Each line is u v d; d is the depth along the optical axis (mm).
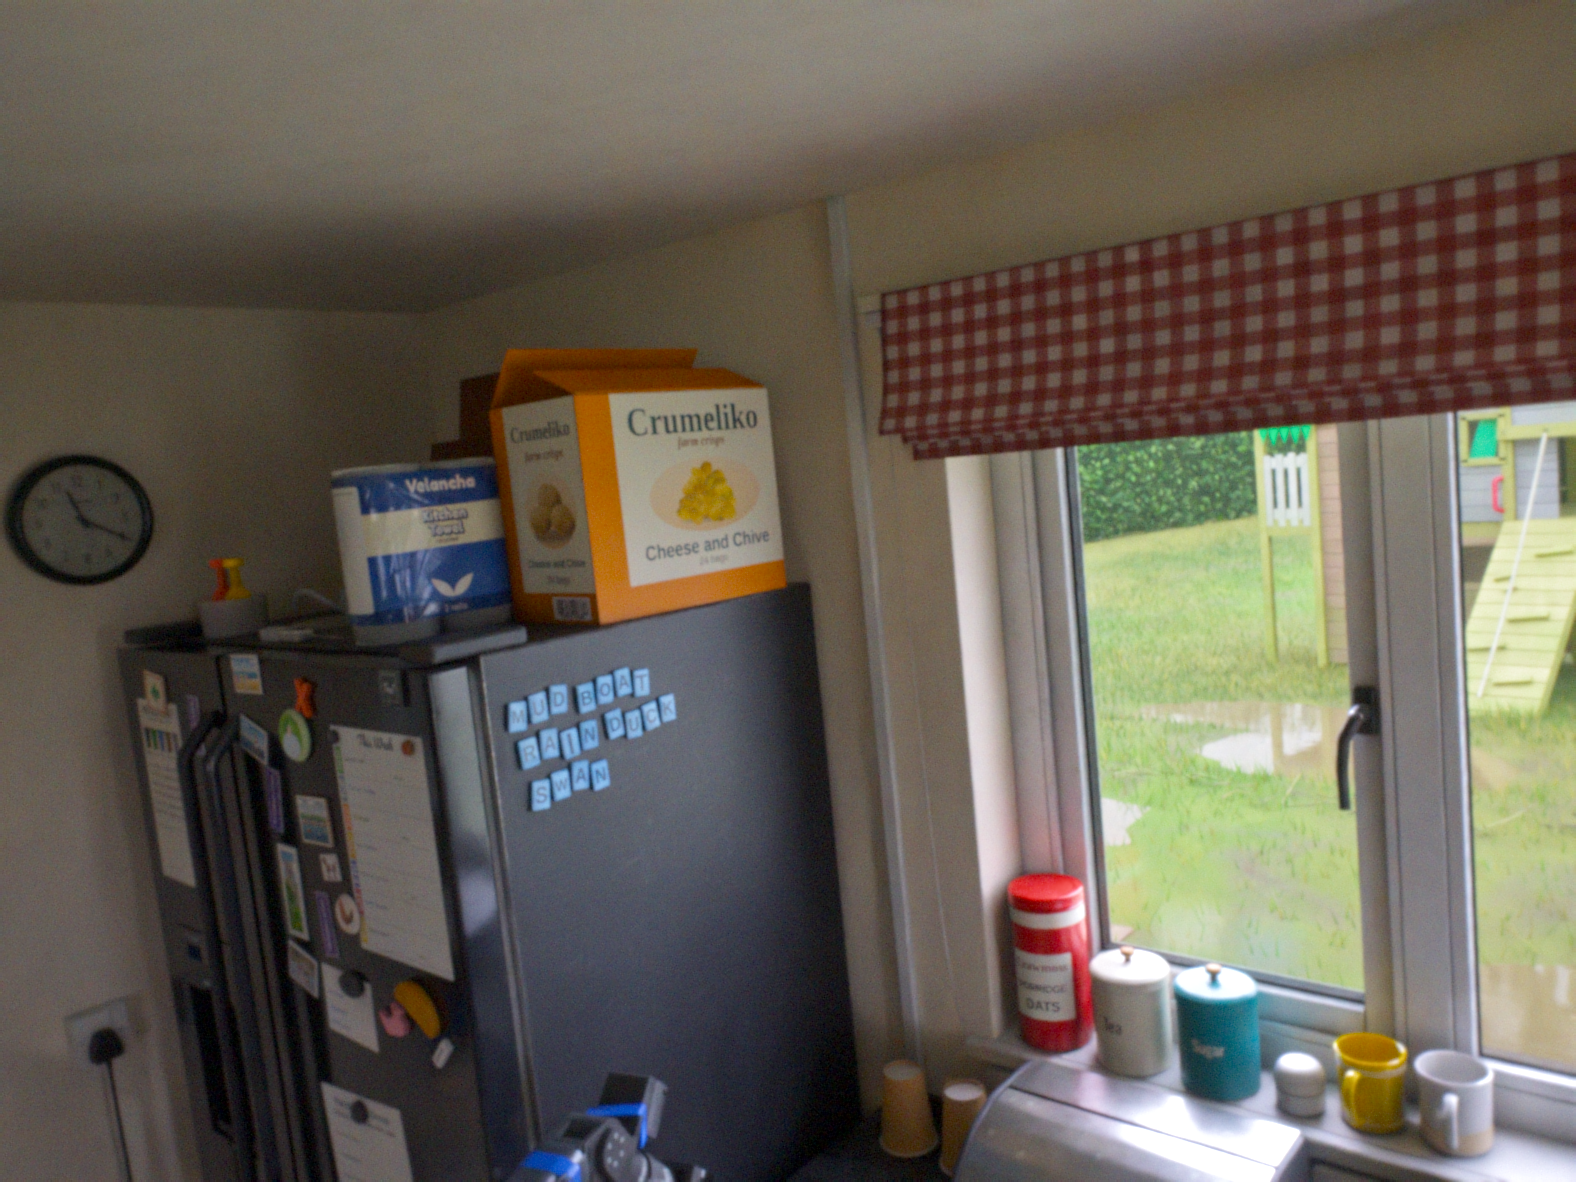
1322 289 1320
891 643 1855
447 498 1655
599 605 1599
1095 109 1450
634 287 2108
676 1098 1676
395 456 2493
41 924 1998
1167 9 1124
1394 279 1272
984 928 1821
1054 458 1772
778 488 1959
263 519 2283
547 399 1767
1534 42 1215
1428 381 1292
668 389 1684
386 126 1242
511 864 1469
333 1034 1666
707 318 2006
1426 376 1292
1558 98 1209
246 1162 1797
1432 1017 1528
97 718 2063
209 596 2206
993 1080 1803
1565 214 1170
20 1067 1974
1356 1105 1505
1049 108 1425
